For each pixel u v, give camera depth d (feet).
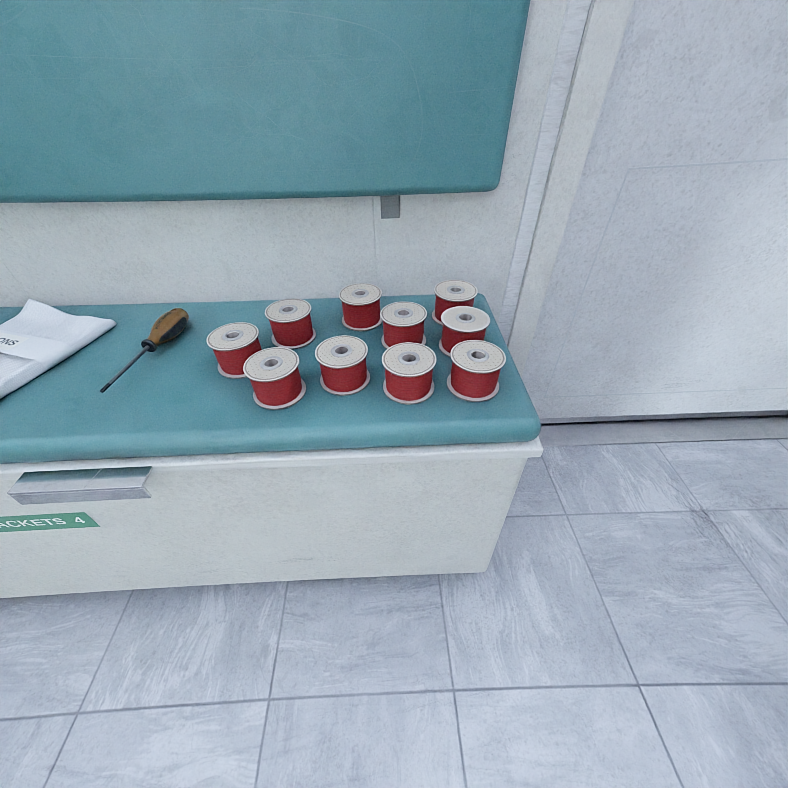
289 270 2.208
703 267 2.472
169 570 2.153
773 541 2.665
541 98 1.714
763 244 2.387
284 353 1.493
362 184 1.784
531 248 2.145
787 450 3.220
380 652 2.223
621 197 2.166
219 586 2.511
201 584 2.300
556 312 2.657
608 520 2.789
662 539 2.682
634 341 2.851
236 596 2.464
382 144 1.681
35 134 1.632
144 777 1.892
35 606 2.464
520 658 2.191
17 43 1.451
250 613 2.389
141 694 2.120
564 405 3.292
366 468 1.573
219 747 1.955
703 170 2.093
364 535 1.963
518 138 1.811
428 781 1.851
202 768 1.905
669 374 3.087
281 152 1.690
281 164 1.721
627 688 2.091
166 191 1.783
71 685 2.162
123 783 1.881
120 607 2.440
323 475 1.596
